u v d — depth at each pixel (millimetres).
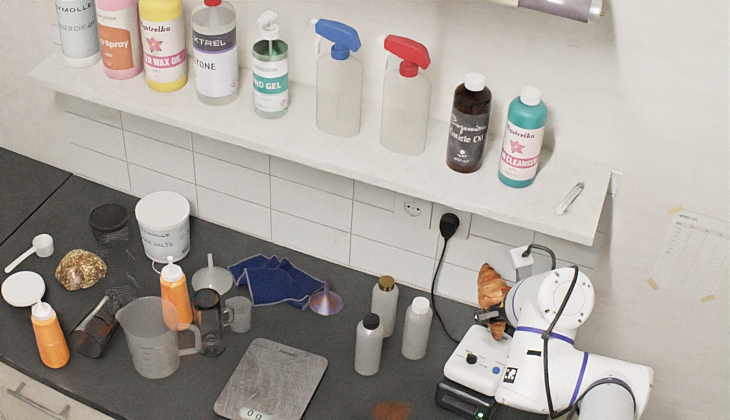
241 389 1724
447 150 1588
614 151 1584
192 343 1846
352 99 1777
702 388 1785
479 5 1552
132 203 2217
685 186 1550
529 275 1487
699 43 1393
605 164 1603
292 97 1782
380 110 1746
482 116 1511
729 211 1530
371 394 1735
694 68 1422
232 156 2016
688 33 1394
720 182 1509
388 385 1753
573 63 1528
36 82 1855
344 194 1928
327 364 1780
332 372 1784
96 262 2003
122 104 1768
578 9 1242
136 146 2145
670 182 1561
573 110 1579
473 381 1625
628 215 1643
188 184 2135
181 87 1805
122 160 2197
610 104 1537
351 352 1828
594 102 1550
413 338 1857
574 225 1467
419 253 1926
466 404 1641
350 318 1907
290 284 1969
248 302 1946
